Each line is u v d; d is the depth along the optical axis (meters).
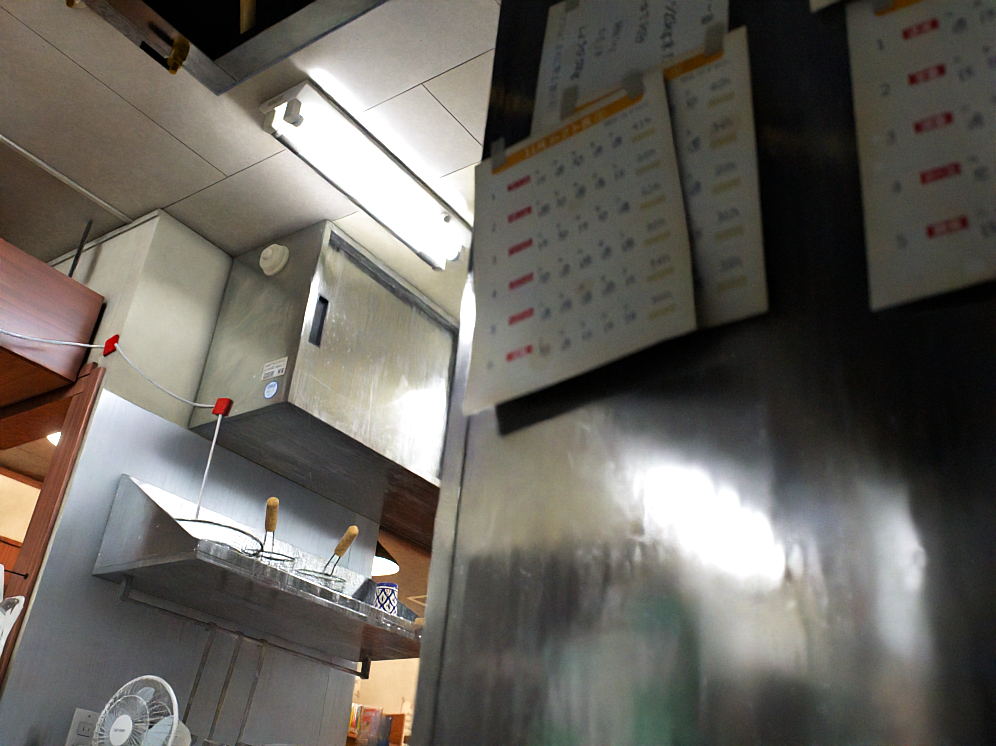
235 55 1.488
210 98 2.189
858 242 0.737
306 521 2.759
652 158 0.894
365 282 2.668
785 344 0.734
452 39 1.977
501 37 1.155
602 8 1.065
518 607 0.767
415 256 2.670
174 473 2.423
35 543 2.133
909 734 0.564
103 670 2.150
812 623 0.626
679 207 0.846
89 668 2.124
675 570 0.701
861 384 0.682
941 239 0.688
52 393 2.429
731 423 0.730
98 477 2.246
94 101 2.231
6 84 2.206
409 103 2.150
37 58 2.125
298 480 2.736
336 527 2.854
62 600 2.108
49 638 2.065
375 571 3.764
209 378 2.526
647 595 0.705
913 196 0.722
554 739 0.696
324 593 2.249
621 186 0.902
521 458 0.836
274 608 2.299
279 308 2.483
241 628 2.488
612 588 0.725
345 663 2.762
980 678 0.556
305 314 2.401
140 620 2.254
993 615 0.567
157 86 2.170
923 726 0.562
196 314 2.595
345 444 2.481
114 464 2.288
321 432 2.427
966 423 0.627
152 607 2.181
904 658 0.585
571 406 0.830
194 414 2.489
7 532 4.386
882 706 0.580
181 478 2.437
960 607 0.579
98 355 2.403
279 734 2.513
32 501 4.516
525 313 0.894
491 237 0.979
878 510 0.635
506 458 0.846
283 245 2.615
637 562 0.723
